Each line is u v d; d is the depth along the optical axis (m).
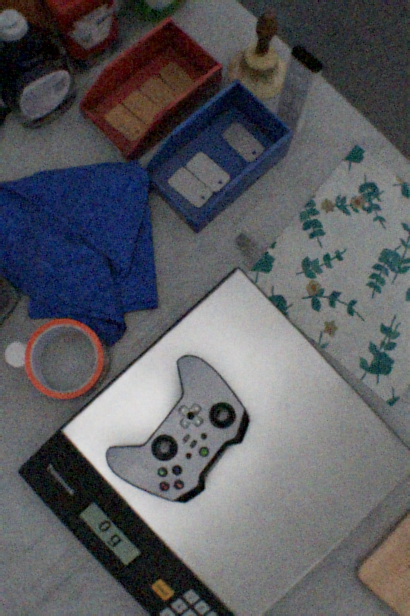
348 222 0.925
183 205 0.924
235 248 0.919
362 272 0.914
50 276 0.879
